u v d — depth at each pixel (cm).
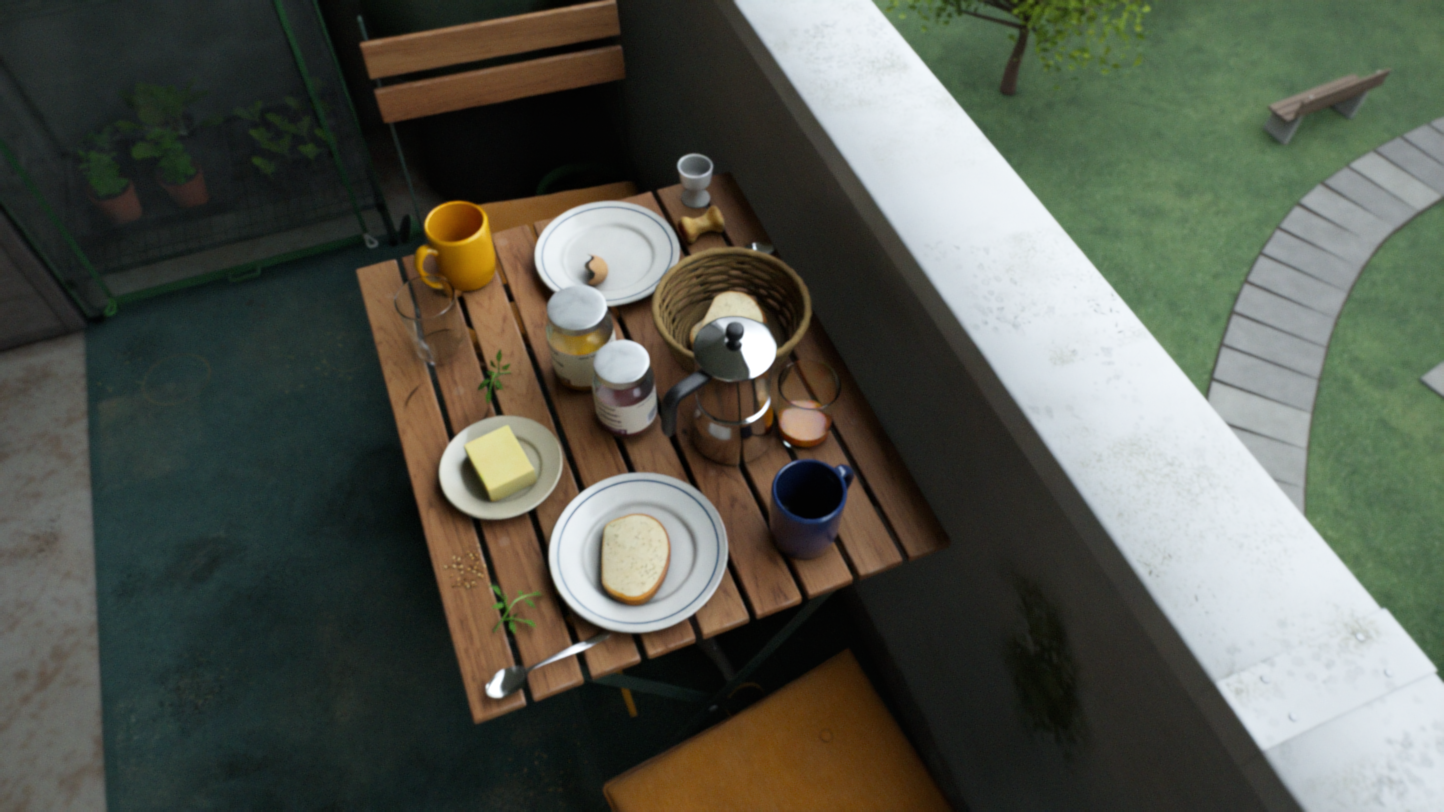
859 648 184.6
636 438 123.6
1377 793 78.4
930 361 124.0
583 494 116.4
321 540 196.2
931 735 166.3
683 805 120.4
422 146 264.4
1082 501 94.3
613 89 243.8
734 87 161.3
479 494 118.0
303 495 202.0
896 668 173.0
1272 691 83.0
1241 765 83.3
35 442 209.1
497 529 116.0
